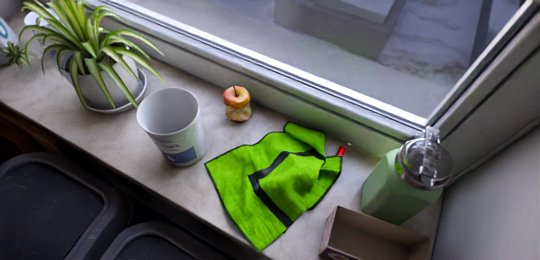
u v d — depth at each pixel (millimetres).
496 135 379
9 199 589
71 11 472
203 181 496
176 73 636
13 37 641
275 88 539
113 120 560
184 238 588
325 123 537
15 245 563
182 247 569
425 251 390
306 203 467
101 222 577
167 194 481
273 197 460
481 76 348
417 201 378
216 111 582
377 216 454
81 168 674
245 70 543
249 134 554
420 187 353
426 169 345
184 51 587
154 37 607
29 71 623
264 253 435
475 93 356
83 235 564
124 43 521
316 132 545
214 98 600
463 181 459
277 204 462
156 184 490
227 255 965
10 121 814
